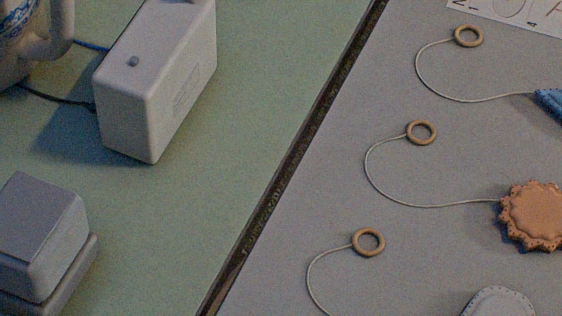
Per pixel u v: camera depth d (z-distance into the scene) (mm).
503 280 984
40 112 1072
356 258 992
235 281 976
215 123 1071
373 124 1076
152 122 989
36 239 885
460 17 1156
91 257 969
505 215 1008
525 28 1149
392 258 993
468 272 988
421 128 1075
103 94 978
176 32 999
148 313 956
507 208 1012
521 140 1070
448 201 1029
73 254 933
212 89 1094
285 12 1153
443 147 1063
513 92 1100
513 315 948
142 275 976
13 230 889
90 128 1063
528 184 1028
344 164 1049
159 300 963
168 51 986
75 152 1047
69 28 995
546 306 971
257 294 969
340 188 1033
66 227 902
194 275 978
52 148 1049
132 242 994
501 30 1148
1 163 1037
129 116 988
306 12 1154
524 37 1143
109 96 977
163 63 979
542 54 1131
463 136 1071
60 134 1058
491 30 1147
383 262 991
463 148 1063
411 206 1025
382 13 1156
